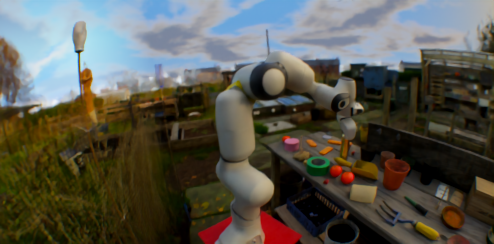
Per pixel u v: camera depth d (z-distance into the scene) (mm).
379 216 428
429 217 296
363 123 3896
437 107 4035
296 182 1684
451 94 3250
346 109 690
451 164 368
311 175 800
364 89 7312
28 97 11121
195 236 1271
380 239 651
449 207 254
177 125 3879
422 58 3684
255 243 564
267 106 5614
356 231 740
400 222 356
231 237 553
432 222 267
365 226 790
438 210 293
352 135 690
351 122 703
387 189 549
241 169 524
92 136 3214
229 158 490
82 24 330
